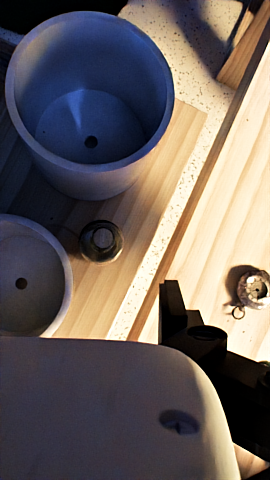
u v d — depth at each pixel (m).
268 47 0.516
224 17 1.327
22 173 0.400
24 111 0.333
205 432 0.053
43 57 0.322
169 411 0.057
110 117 0.409
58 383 0.061
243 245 0.486
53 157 0.284
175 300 0.122
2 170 0.398
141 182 0.415
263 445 0.087
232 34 1.325
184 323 0.110
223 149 0.494
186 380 0.066
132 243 0.408
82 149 0.402
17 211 0.396
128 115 0.412
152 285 0.529
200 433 0.053
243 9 1.339
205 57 1.305
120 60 0.345
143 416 0.055
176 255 0.474
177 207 1.245
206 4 1.323
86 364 0.069
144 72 0.336
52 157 0.284
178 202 1.247
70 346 0.078
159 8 1.300
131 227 0.410
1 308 0.379
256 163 0.498
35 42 0.296
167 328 0.111
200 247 0.479
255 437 0.089
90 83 0.397
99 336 0.395
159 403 0.058
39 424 0.050
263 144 0.502
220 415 0.061
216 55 1.310
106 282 0.401
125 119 0.411
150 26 1.290
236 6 1.336
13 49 1.078
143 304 0.529
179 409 0.057
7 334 0.363
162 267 0.517
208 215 0.484
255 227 0.490
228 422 0.094
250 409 0.091
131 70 0.350
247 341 0.476
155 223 0.413
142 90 0.361
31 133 0.374
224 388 0.093
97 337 0.395
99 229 0.304
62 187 0.359
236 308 0.478
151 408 0.057
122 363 0.071
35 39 0.293
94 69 0.370
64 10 1.252
